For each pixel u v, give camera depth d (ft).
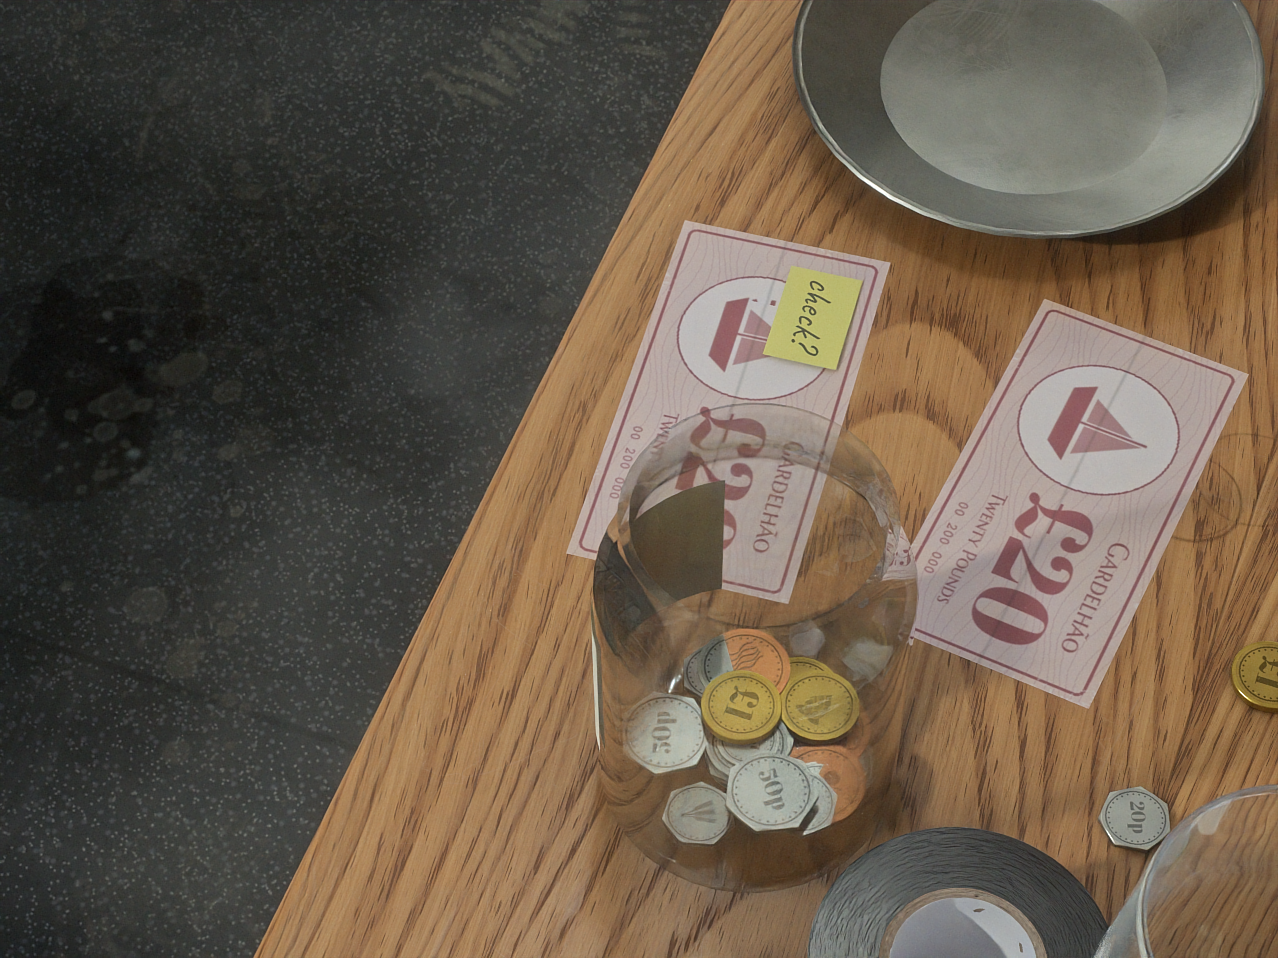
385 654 6.656
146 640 6.683
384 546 6.830
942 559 2.865
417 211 7.432
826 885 2.658
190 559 6.812
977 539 2.879
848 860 2.673
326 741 6.523
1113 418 2.961
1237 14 3.217
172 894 6.303
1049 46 3.256
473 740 2.750
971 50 3.253
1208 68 3.200
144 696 6.595
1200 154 3.115
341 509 6.893
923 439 2.952
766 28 3.289
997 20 3.280
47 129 7.606
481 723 2.761
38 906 6.288
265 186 7.485
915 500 2.908
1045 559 2.864
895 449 2.945
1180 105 3.188
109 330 7.211
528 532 2.888
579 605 2.838
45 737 6.534
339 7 7.857
